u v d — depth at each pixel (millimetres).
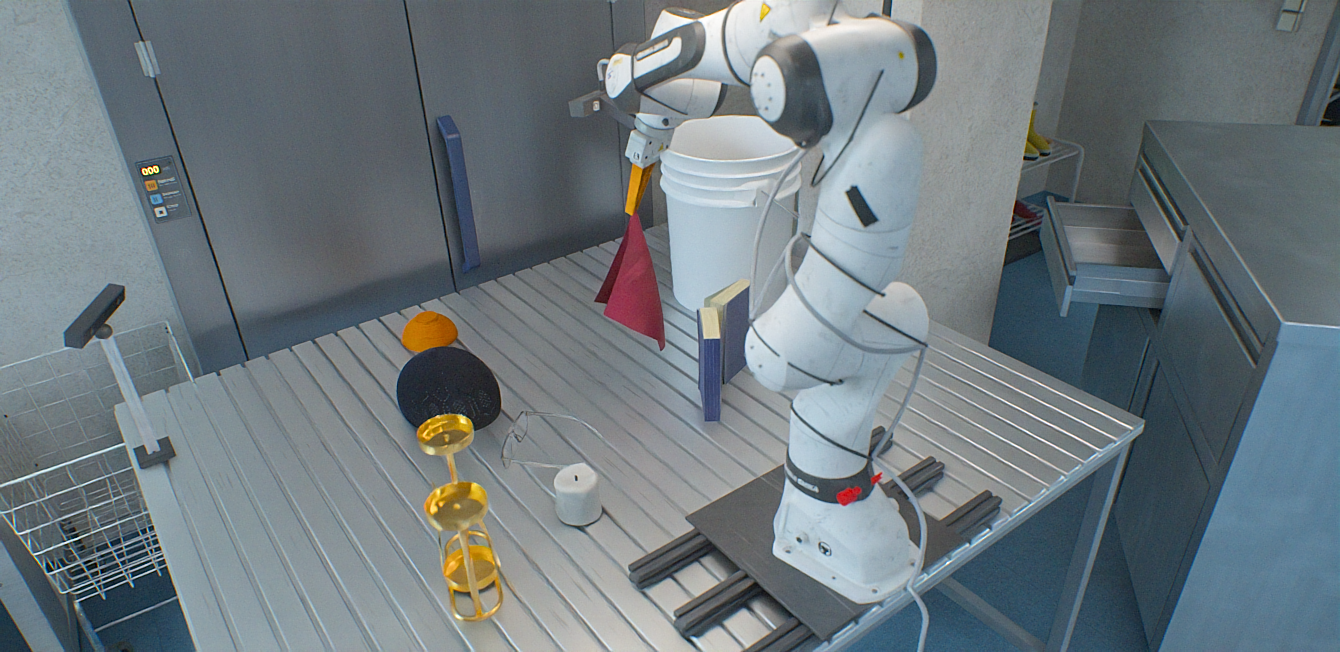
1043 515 2589
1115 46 4005
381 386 1774
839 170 958
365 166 1944
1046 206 4522
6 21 1948
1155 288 2259
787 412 1628
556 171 2220
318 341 1921
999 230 2305
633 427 1607
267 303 1952
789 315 1065
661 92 1278
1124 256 2552
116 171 2188
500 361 1820
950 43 1898
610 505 1429
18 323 2209
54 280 2213
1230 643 1942
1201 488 1854
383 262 2063
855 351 1087
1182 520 1942
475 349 1865
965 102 2009
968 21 1900
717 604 1204
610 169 2308
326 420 1664
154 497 1492
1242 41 3568
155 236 1767
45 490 2299
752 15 1037
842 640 1203
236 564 1348
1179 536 1950
